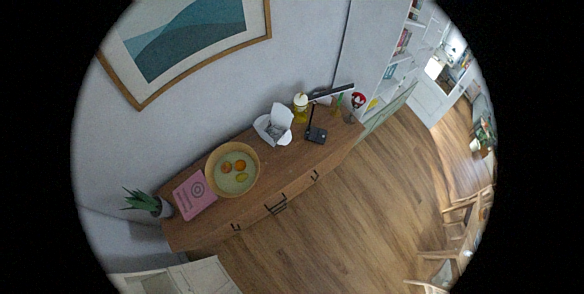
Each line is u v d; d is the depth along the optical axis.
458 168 1.591
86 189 0.339
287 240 1.412
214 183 0.767
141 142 0.534
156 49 0.313
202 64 0.478
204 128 0.762
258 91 0.795
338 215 1.492
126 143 0.467
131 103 0.370
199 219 0.748
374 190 1.575
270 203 0.988
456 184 1.485
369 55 0.678
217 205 0.782
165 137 0.625
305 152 0.893
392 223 1.407
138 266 0.593
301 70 0.840
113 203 0.573
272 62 0.687
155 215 0.632
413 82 1.478
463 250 0.522
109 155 0.413
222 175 0.796
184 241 0.691
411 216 1.410
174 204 0.776
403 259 1.205
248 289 1.190
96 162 0.357
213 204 0.783
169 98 0.503
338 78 1.013
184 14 0.282
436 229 1.276
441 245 1.156
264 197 0.799
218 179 0.788
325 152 0.890
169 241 0.682
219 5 0.325
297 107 0.849
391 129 1.887
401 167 1.665
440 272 0.695
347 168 1.688
